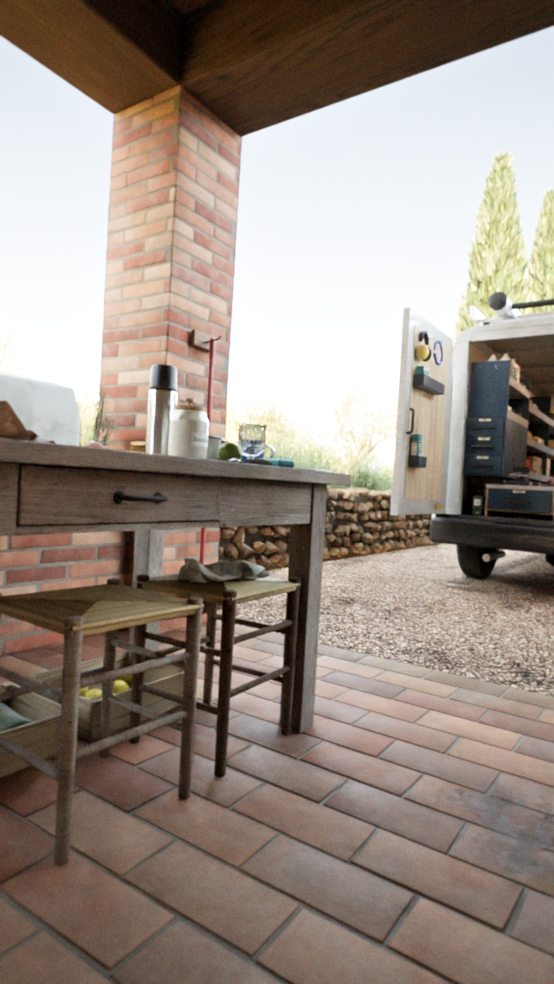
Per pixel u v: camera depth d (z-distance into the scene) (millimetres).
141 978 835
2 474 910
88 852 1105
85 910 958
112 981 831
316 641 1736
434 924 971
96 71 2554
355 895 1030
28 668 2118
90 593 1341
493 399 4408
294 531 1712
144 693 1698
